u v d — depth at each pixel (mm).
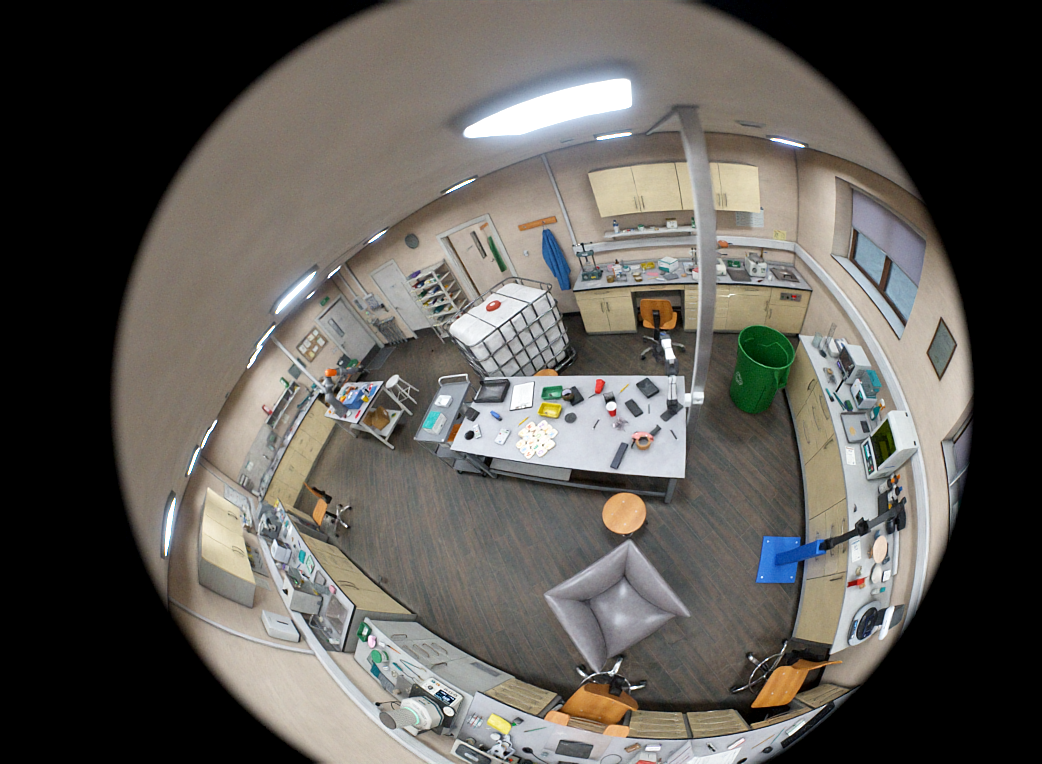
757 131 740
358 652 1208
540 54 102
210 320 194
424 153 387
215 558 625
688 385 2868
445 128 282
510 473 2723
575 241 3339
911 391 490
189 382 224
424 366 5193
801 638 672
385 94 91
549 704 986
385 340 6747
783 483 1773
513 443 2213
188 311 98
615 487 2466
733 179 1688
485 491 2920
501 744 574
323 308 5025
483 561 2382
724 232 2475
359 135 144
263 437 3701
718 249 2497
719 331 3158
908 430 463
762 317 2633
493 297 3356
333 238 707
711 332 1118
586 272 3334
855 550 621
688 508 2070
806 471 1578
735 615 1279
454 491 3052
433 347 5578
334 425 5143
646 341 3535
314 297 4729
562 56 112
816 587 858
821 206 1148
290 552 2042
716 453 2270
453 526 2747
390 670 1093
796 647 721
